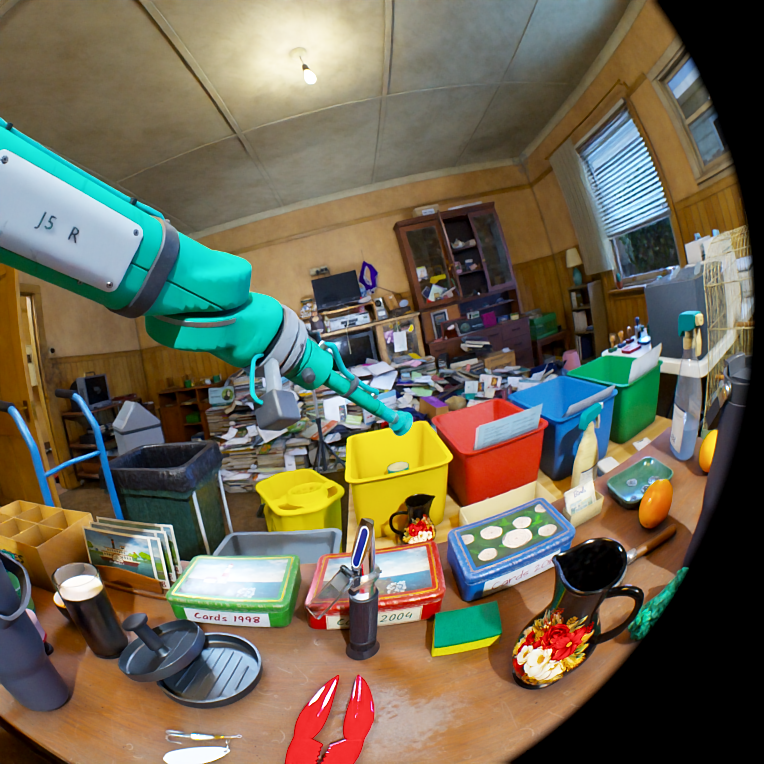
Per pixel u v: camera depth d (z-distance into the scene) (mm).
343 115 2348
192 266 246
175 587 379
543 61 1245
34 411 1946
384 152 3018
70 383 3445
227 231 4518
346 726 114
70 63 1394
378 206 3843
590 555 94
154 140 2364
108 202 195
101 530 484
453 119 2348
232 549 1078
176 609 350
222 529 1311
